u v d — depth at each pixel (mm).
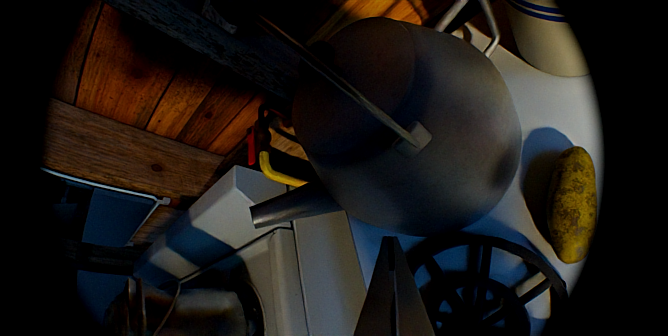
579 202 164
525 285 198
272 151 632
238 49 305
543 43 191
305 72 174
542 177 214
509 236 221
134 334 283
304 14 426
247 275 488
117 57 409
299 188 271
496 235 229
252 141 399
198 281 598
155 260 669
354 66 183
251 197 436
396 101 156
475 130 170
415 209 196
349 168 188
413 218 204
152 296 340
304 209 260
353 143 170
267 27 105
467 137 169
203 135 632
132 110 516
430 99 159
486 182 186
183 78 483
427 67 163
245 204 436
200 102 543
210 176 649
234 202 440
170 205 906
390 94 159
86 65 400
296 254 453
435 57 164
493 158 178
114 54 402
